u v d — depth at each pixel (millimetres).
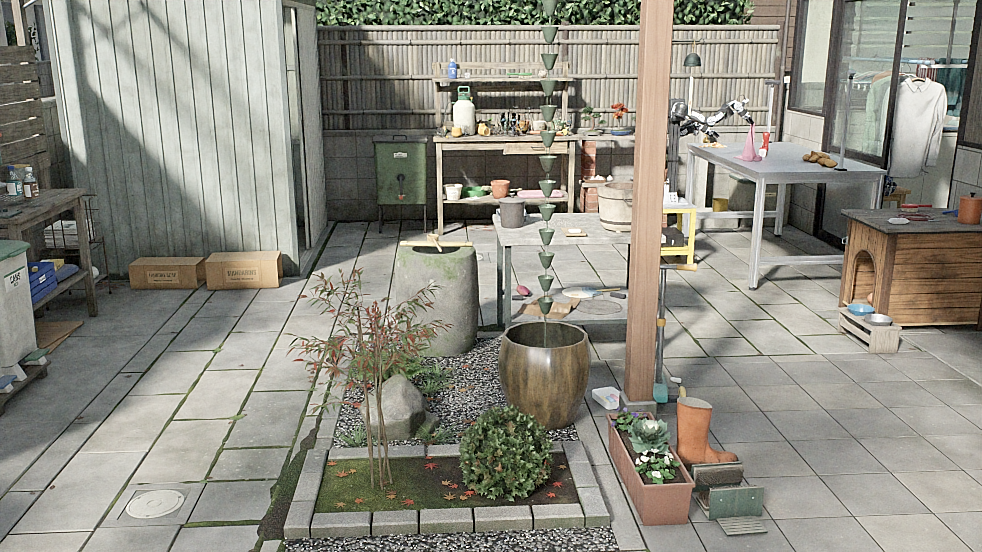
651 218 3456
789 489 3272
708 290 5832
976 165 5143
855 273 5393
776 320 5213
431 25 7673
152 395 4146
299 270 6184
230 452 3579
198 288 5910
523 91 7660
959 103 6464
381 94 7807
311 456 3447
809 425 3809
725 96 8022
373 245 7120
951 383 4265
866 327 4667
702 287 5902
